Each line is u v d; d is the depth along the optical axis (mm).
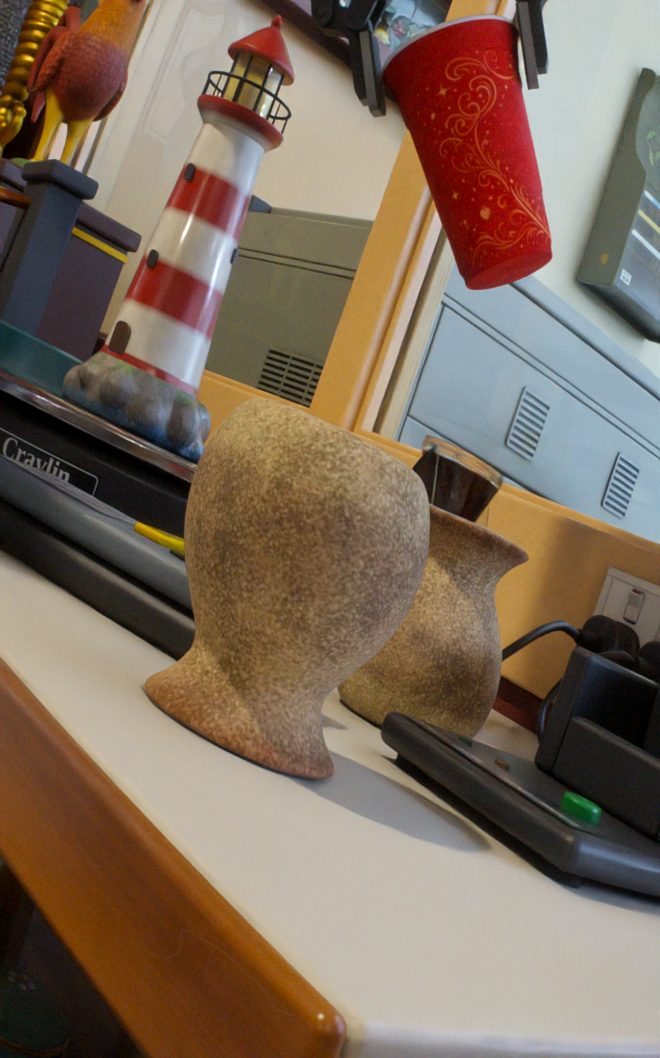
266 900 239
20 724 296
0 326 996
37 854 275
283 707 364
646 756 453
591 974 293
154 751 312
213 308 755
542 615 881
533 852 419
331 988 210
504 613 909
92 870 256
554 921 332
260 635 355
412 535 362
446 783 433
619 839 407
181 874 234
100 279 1422
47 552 489
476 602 540
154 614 462
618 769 460
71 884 261
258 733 357
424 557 373
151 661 432
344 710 540
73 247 1392
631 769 455
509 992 251
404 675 525
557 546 886
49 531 495
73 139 1466
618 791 457
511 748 697
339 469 349
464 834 396
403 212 1172
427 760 442
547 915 336
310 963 216
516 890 350
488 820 441
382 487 354
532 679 873
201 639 371
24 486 499
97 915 250
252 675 361
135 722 332
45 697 312
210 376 1384
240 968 212
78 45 1404
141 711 349
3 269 1140
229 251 756
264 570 348
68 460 631
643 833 444
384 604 360
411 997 222
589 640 781
